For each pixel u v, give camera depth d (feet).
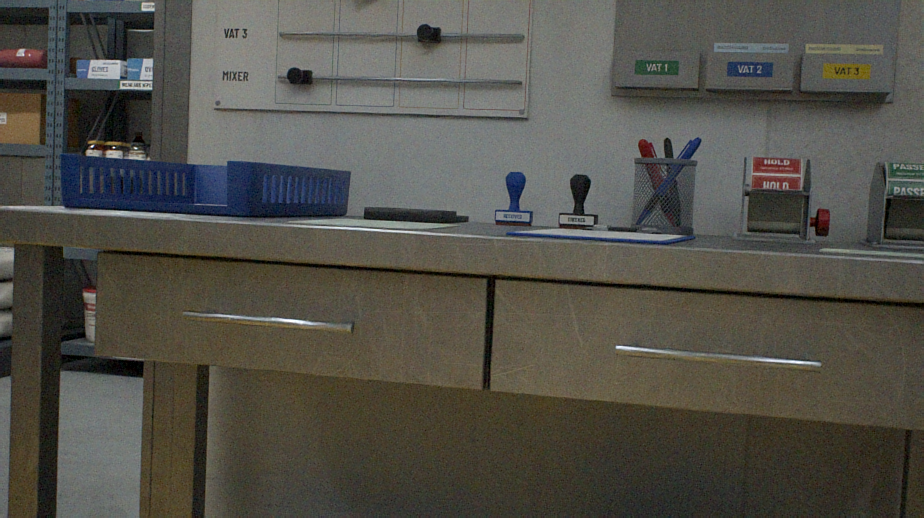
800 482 5.031
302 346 3.868
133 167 4.888
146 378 5.807
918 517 4.557
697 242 3.825
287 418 5.633
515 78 5.238
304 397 5.605
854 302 3.417
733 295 3.502
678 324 3.547
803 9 4.920
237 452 5.711
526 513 5.351
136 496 10.657
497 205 5.313
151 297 4.003
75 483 11.005
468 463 5.410
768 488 5.067
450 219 4.799
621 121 5.149
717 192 5.058
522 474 5.347
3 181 19.536
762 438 5.062
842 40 4.886
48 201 17.103
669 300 3.551
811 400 3.459
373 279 3.792
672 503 5.177
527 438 5.332
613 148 5.164
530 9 5.205
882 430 4.933
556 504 5.313
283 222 3.825
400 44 5.368
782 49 4.933
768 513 5.072
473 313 3.712
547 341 3.654
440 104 5.334
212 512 5.762
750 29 4.979
